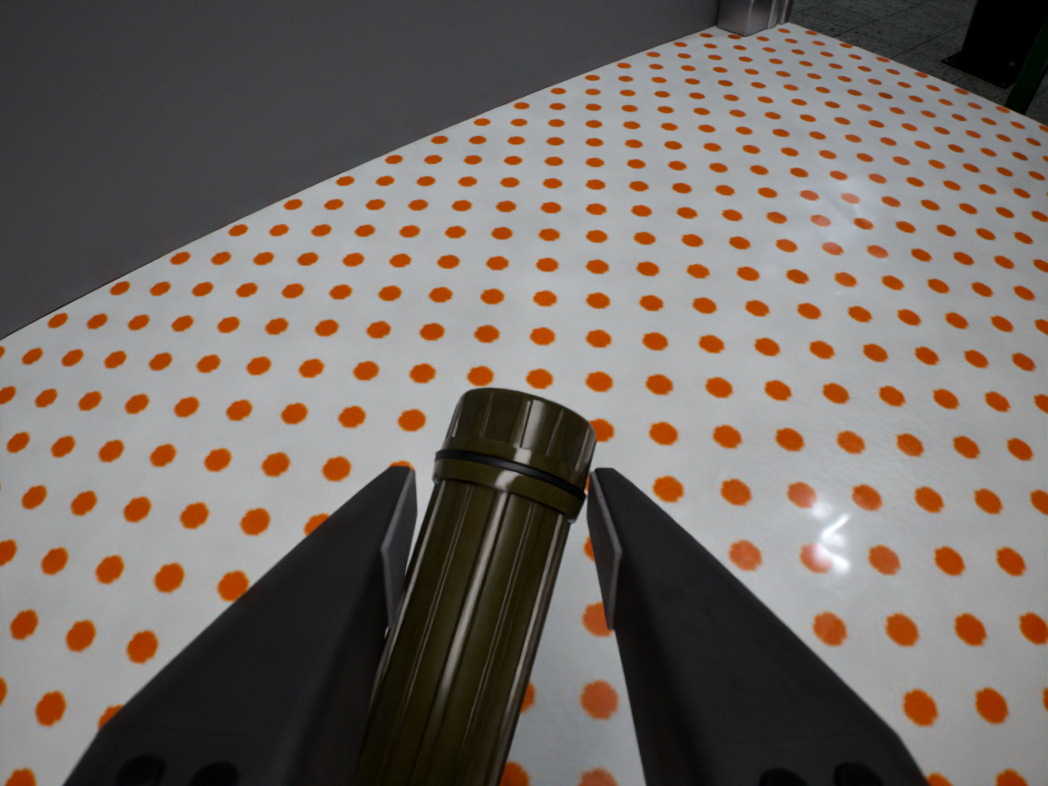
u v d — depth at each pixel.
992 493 0.243
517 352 0.304
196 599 0.228
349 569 0.090
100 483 0.262
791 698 0.064
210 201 0.368
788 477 0.253
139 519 0.250
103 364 0.310
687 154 0.420
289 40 0.339
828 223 0.366
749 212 0.374
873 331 0.306
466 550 0.107
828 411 0.274
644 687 0.079
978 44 2.387
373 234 0.371
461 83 0.437
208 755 0.056
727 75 0.505
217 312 0.332
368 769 0.097
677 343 0.305
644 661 0.079
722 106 0.467
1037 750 0.178
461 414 0.120
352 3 0.349
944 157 0.418
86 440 0.278
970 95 0.489
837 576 0.225
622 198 0.386
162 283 0.351
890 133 0.440
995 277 0.331
